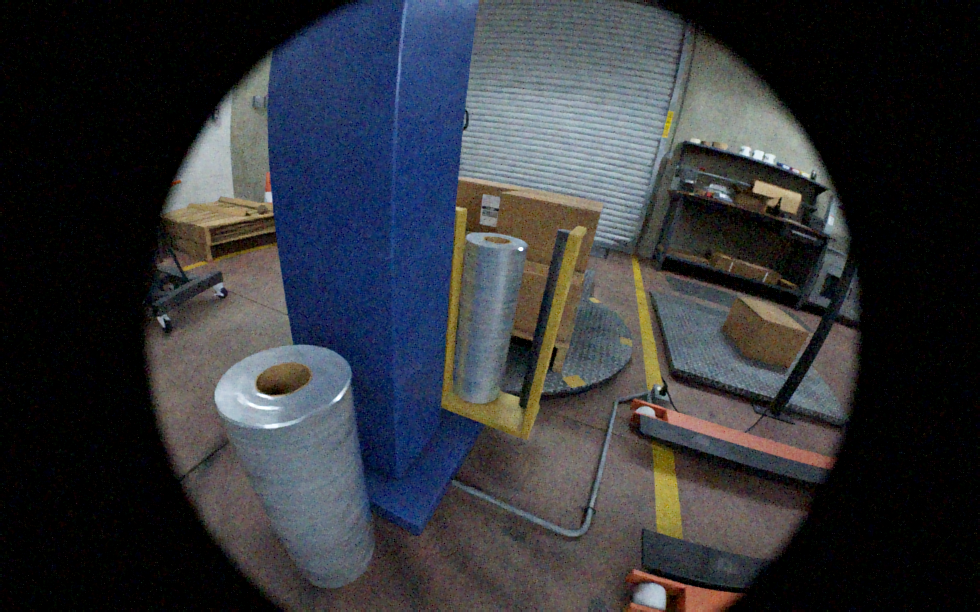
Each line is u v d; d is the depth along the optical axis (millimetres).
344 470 468
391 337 588
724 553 669
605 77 3445
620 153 3745
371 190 478
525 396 982
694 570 632
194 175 2330
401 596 596
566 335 1257
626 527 812
